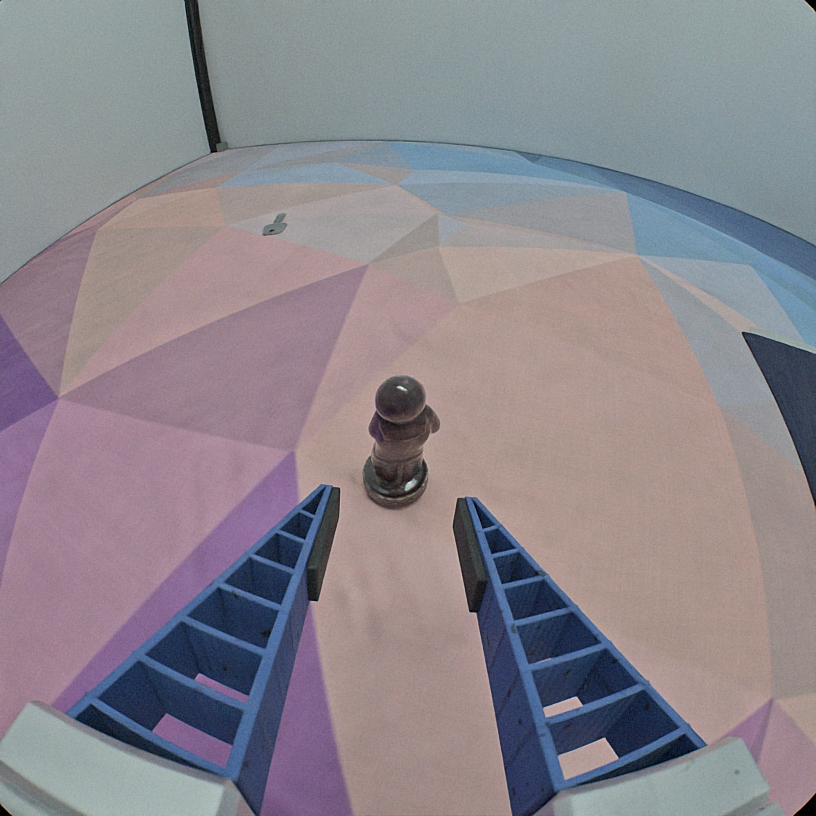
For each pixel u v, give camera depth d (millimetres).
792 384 188
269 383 201
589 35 374
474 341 218
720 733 78
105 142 456
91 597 120
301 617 64
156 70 474
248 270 287
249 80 572
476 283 260
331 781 85
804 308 261
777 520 131
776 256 343
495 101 505
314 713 100
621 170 511
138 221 419
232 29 491
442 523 147
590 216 357
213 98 612
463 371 202
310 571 68
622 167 507
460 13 410
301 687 106
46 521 142
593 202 389
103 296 285
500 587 65
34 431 181
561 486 155
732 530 132
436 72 496
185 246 335
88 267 338
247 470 165
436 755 91
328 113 597
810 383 188
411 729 97
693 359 207
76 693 92
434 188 403
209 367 211
